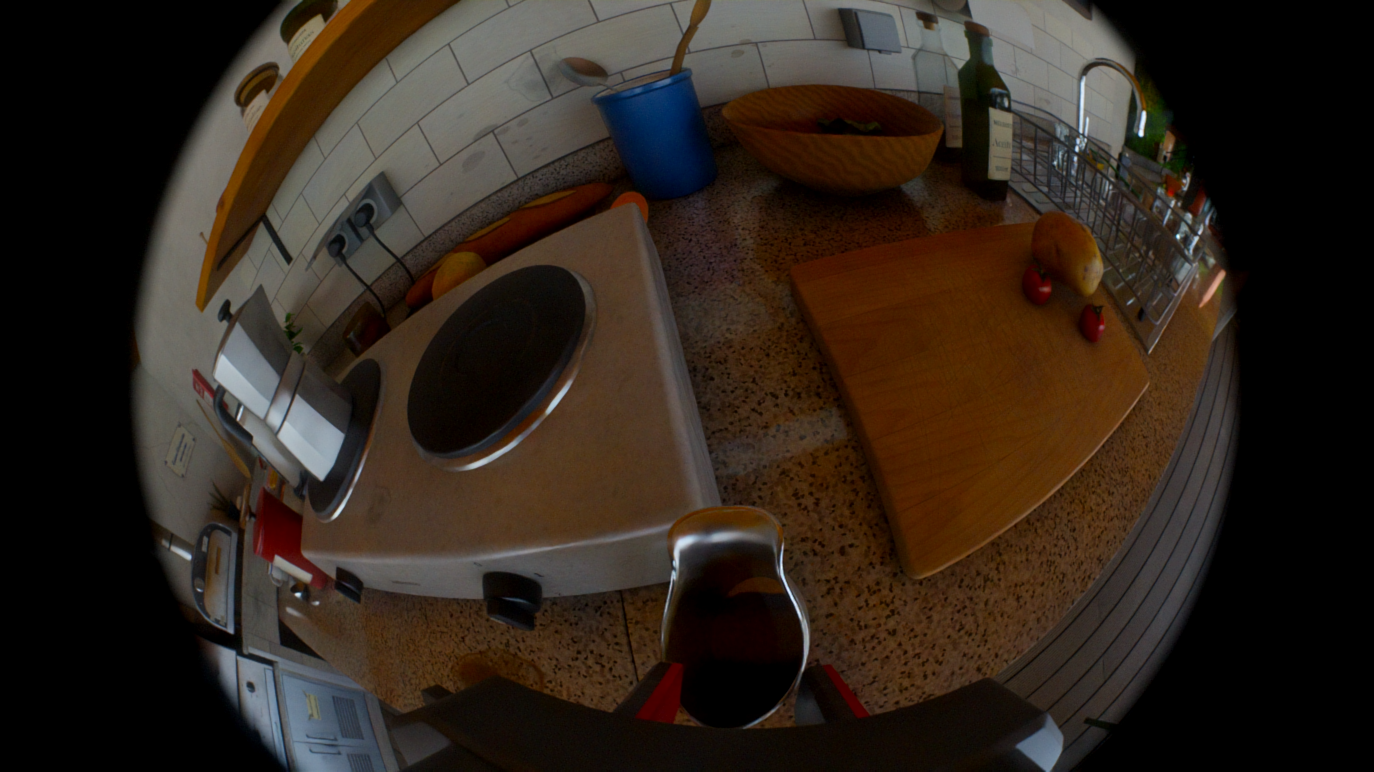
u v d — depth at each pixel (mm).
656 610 184
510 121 401
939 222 295
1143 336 123
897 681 120
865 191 310
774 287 296
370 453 216
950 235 252
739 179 418
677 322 302
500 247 451
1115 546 79
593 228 280
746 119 372
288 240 335
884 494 175
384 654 179
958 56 311
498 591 150
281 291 400
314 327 519
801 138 255
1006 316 194
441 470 183
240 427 122
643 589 193
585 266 250
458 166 428
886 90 413
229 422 106
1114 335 138
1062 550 112
